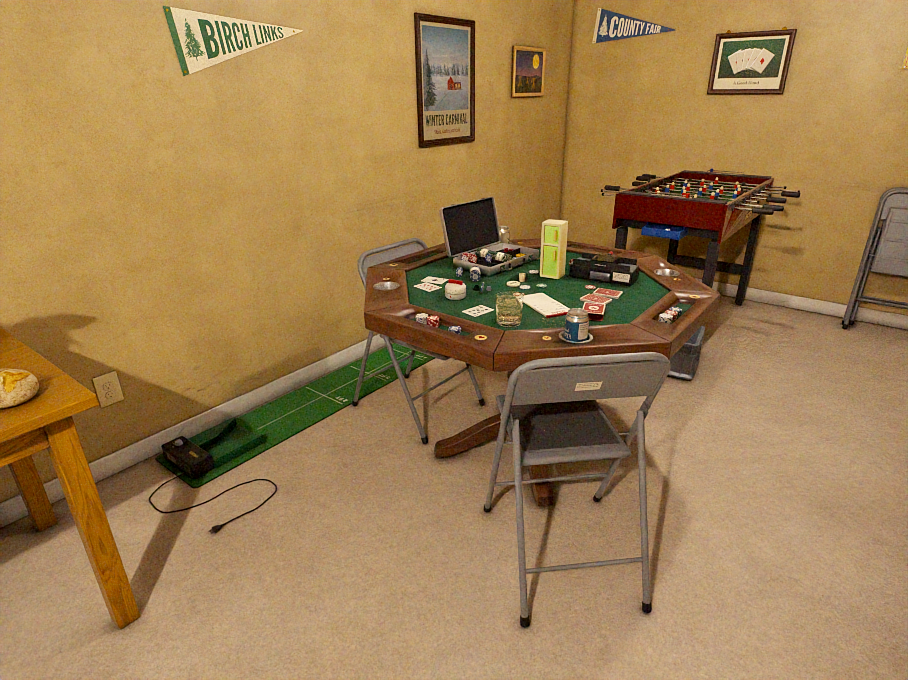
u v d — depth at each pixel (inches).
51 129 71.92
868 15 124.33
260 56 91.52
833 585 67.89
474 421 102.21
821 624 62.99
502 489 84.76
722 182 145.56
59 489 83.02
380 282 80.90
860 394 109.84
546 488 81.07
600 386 58.96
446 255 94.14
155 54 79.26
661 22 149.99
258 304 102.94
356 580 69.27
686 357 114.24
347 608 65.53
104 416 86.08
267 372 108.35
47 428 52.05
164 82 81.09
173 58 81.24
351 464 90.79
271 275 103.61
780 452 92.67
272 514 80.22
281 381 110.92
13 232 71.45
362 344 126.61
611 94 164.22
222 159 90.76
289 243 105.00
